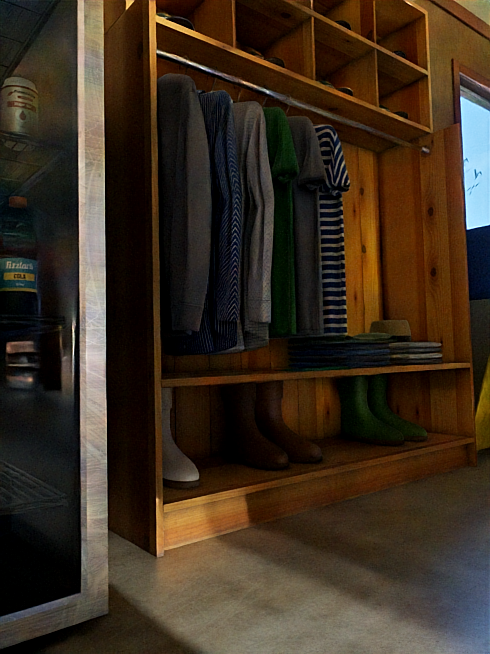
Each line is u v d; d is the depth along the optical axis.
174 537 1.347
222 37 1.749
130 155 1.432
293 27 2.002
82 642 0.909
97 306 0.958
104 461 0.948
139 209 1.385
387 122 2.239
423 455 2.012
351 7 2.254
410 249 2.430
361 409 2.156
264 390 1.879
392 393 2.492
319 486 1.669
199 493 1.399
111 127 1.530
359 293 2.439
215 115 1.436
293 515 1.589
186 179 1.313
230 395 1.815
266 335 1.473
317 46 2.130
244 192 1.518
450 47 3.088
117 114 1.500
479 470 2.116
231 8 1.713
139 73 1.399
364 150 2.525
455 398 2.244
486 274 2.604
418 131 2.339
